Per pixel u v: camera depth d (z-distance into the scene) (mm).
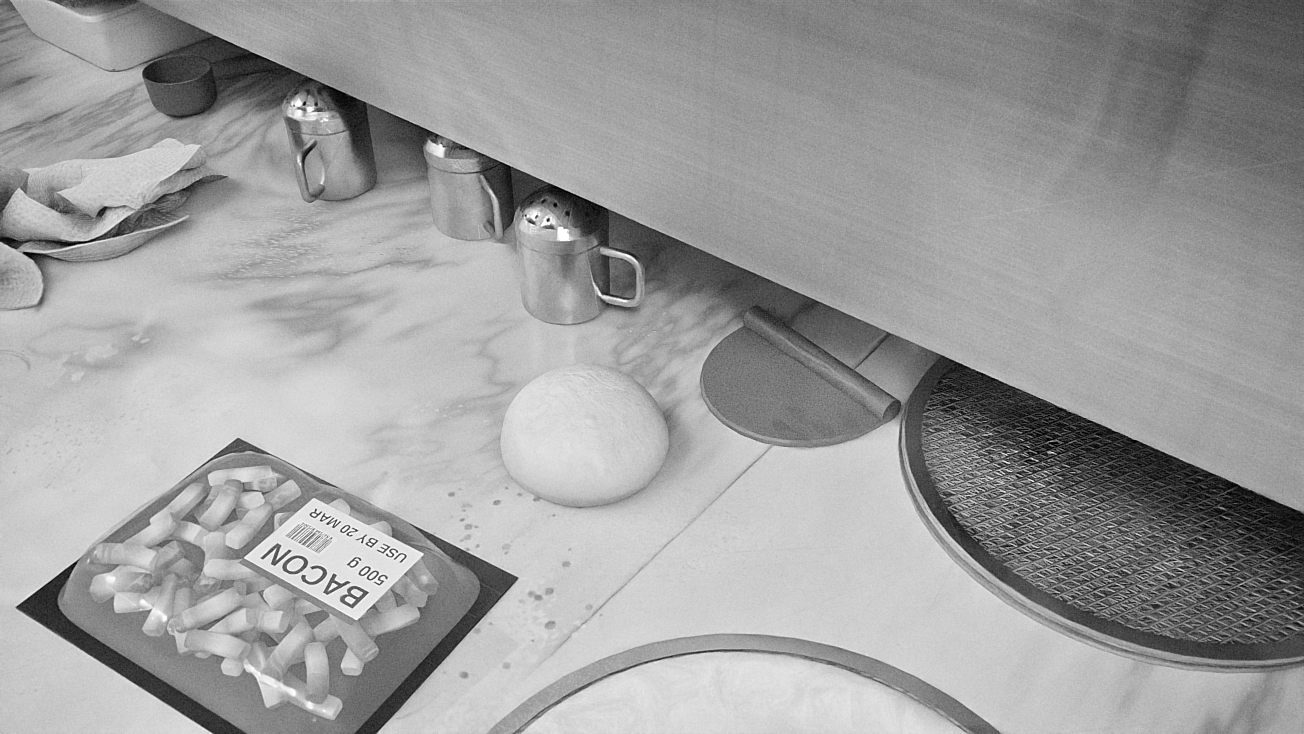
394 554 652
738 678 622
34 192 970
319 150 970
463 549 707
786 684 620
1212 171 473
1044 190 522
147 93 1148
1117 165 496
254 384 821
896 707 610
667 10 605
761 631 662
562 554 705
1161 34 459
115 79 1170
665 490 745
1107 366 546
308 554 652
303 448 772
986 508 725
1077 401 566
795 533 718
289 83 1166
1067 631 659
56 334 863
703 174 645
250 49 867
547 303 861
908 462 749
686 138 640
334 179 987
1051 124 505
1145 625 660
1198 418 531
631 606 675
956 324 588
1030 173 523
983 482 738
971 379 826
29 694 630
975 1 499
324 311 885
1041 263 541
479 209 939
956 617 670
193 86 1089
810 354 823
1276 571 698
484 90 725
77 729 614
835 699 615
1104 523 726
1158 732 615
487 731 613
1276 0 429
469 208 936
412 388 819
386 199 1005
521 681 634
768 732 604
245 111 1122
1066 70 489
